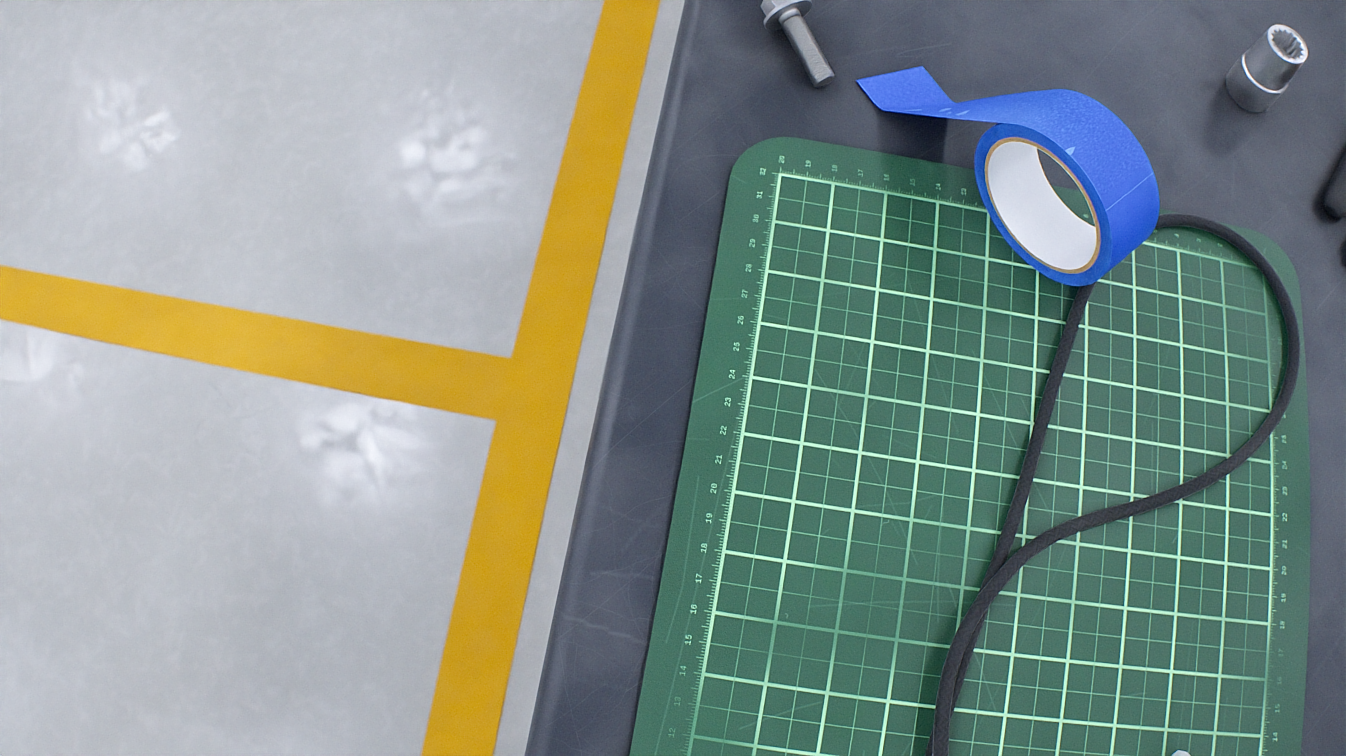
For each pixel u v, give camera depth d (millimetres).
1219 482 403
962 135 467
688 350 431
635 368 429
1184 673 375
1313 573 390
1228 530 395
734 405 419
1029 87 477
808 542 399
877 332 430
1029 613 387
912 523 401
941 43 486
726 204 452
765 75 479
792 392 421
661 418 421
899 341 428
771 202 452
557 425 1456
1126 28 491
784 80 478
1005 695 376
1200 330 428
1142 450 409
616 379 428
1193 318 430
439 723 1312
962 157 463
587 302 1521
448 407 1468
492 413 1464
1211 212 452
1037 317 431
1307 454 406
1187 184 458
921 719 374
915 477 407
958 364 424
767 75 479
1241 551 392
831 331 430
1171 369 421
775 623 388
